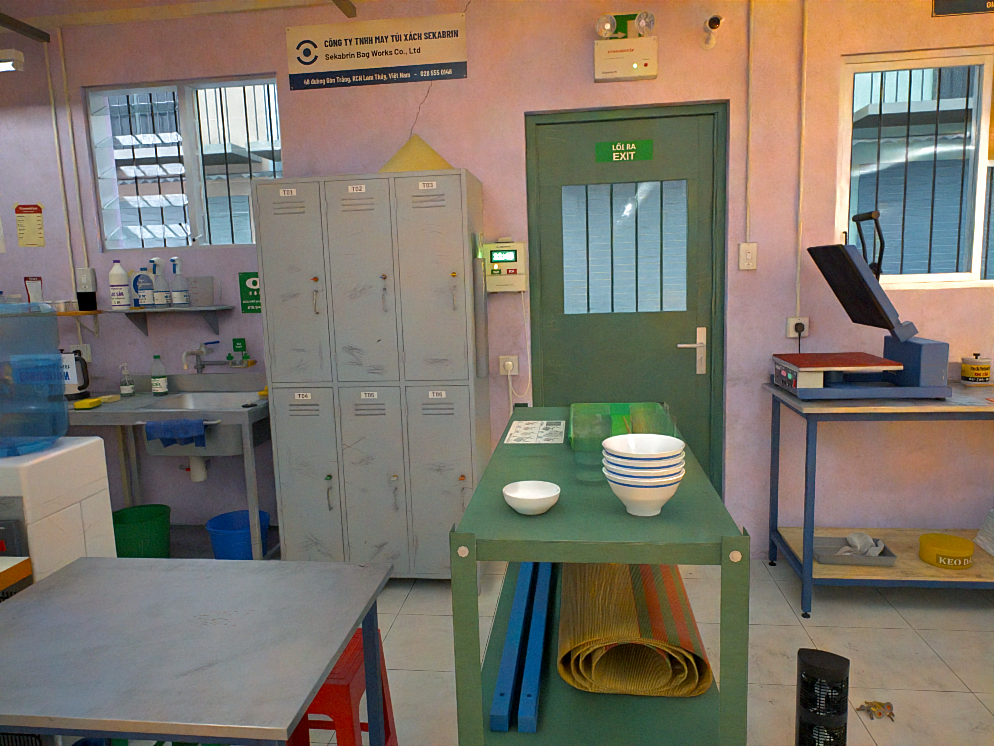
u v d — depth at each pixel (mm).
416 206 2790
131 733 1114
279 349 2948
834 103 2962
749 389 3177
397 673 2442
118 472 3637
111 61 3326
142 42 3294
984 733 2032
